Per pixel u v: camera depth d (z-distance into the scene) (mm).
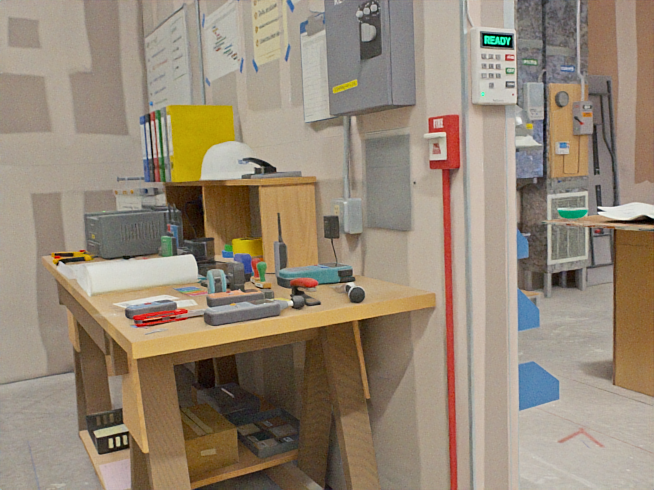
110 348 1635
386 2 1580
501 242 1577
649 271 2988
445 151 1510
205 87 3031
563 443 2594
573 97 5229
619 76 5935
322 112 2034
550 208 5230
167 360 1638
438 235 1621
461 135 1509
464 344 1575
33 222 3700
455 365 1614
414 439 1808
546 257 5279
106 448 2241
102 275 1815
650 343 3021
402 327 1804
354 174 1945
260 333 1426
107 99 3834
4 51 3557
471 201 1520
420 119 1638
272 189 2086
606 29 5802
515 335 1623
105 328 1554
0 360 3678
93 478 2486
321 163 2117
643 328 3045
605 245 5776
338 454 2223
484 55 1465
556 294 5436
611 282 5837
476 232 1535
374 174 1844
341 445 1841
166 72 3525
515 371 1634
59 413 3201
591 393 3127
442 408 1678
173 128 2531
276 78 2351
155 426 1598
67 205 3778
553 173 5184
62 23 3683
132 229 2673
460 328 1582
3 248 3637
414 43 1628
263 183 2058
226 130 2648
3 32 3547
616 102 5946
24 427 3039
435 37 1554
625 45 5937
